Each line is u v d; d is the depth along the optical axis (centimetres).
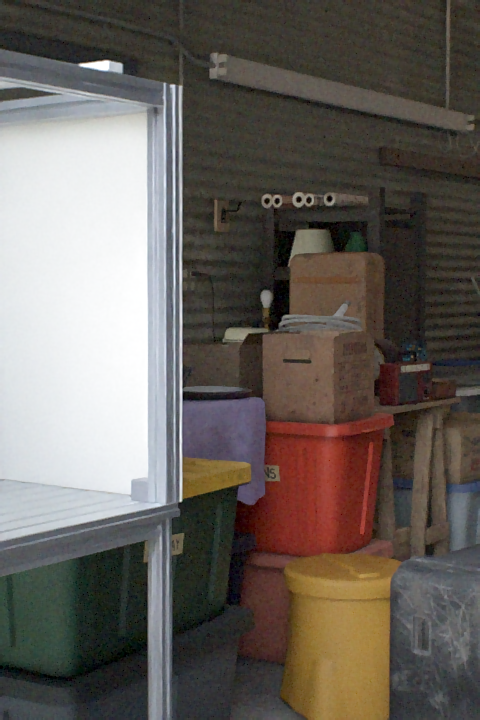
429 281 730.7
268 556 395.6
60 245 234.5
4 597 278.3
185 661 306.1
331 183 640.8
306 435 386.7
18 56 186.2
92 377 231.4
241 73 565.3
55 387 236.8
